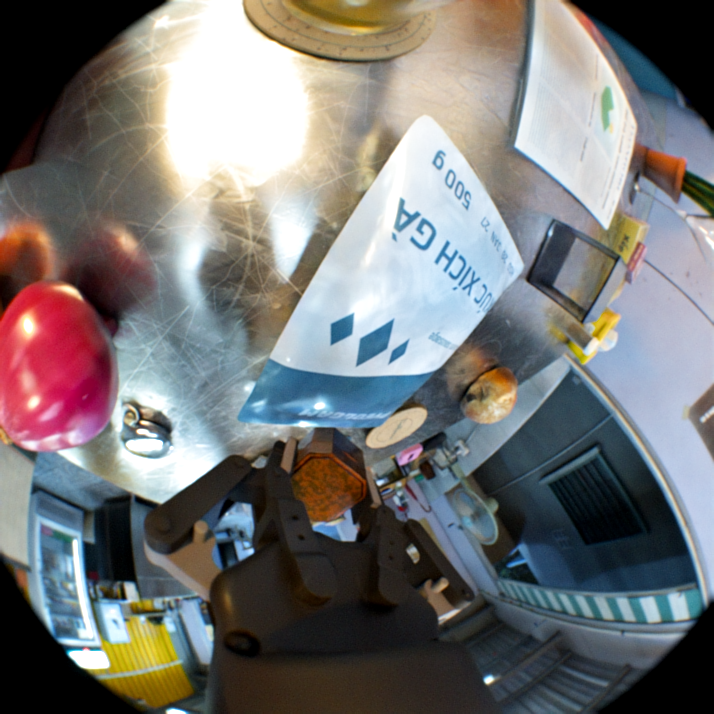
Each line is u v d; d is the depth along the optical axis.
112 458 0.133
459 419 0.433
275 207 0.089
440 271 0.114
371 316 0.115
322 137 0.073
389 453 0.393
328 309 0.109
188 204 0.069
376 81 0.057
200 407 0.150
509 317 0.246
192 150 0.053
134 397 0.114
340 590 0.056
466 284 0.129
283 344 0.120
